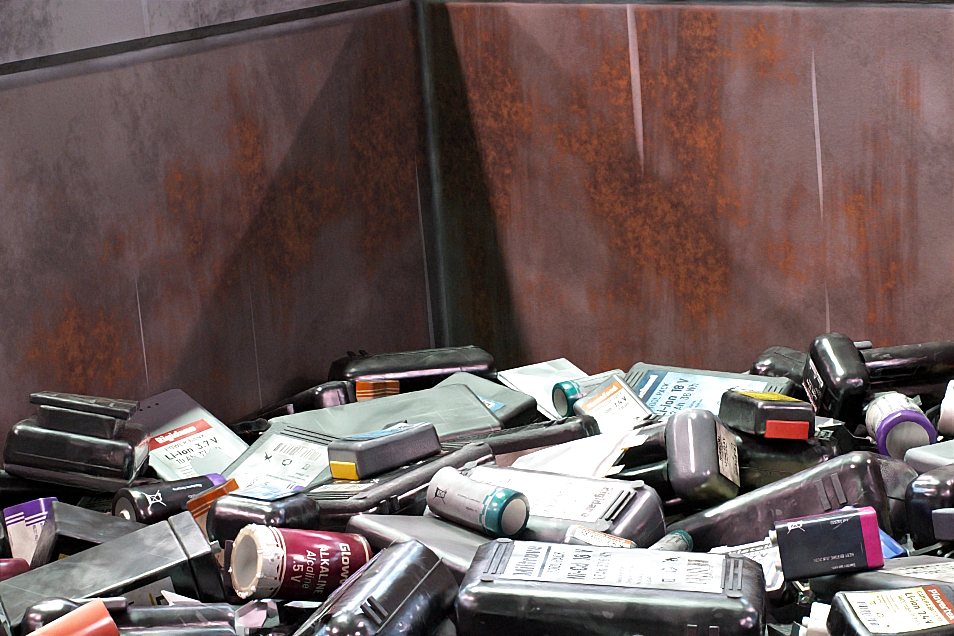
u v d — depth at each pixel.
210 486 1.253
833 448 1.270
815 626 0.940
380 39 1.647
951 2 1.401
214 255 1.542
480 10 1.644
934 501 1.119
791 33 1.480
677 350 1.599
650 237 1.592
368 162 1.650
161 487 1.239
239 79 1.544
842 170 1.479
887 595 0.930
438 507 1.150
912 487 1.129
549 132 1.628
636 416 1.383
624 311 1.622
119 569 1.086
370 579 0.968
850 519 1.027
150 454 1.407
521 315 1.685
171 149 1.503
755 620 0.929
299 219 1.601
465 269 1.711
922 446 1.262
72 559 1.104
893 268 1.472
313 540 1.080
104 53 1.444
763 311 1.545
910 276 1.465
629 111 1.578
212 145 1.531
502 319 1.698
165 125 1.497
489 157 1.670
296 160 1.593
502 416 1.484
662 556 0.988
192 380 1.538
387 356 1.576
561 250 1.646
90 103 1.446
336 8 1.600
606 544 1.091
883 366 1.386
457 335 1.731
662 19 1.543
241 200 1.556
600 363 1.647
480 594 0.941
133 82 1.472
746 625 0.928
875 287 1.484
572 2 1.588
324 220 1.621
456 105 1.679
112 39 1.440
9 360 1.417
